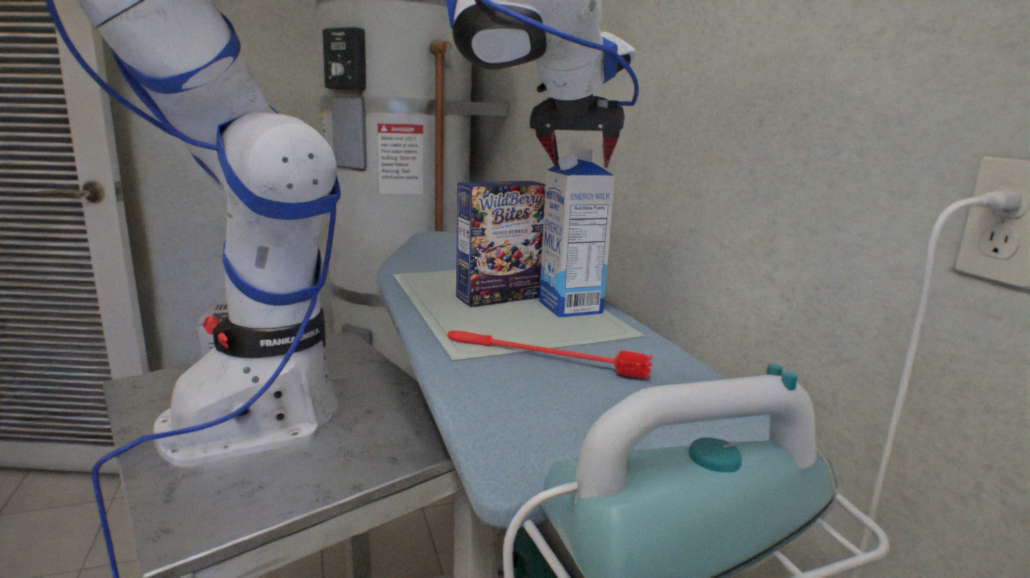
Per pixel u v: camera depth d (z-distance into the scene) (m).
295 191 0.591
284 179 0.580
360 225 1.714
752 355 0.851
